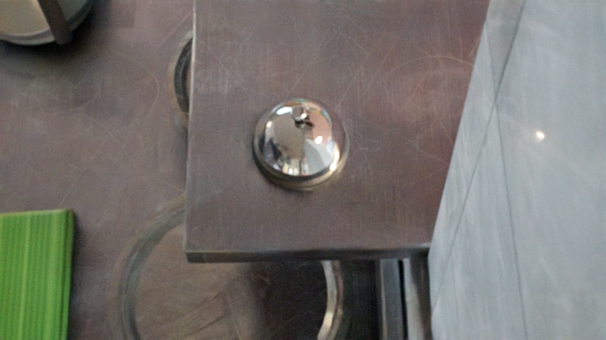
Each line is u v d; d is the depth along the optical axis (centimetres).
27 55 128.9
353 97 86.3
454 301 65.5
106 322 111.6
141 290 107.2
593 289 32.3
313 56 88.4
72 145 122.5
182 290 107.2
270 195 82.0
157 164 121.0
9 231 114.0
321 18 90.4
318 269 108.0
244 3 91.3
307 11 90.8
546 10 37.8
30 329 108.4
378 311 108.9
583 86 32.9
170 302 106.5
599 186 31.3
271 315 105.6
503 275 47.8
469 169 57.6
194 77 87.6
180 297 106.8
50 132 123.4
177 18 131.4
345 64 88.0
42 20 122.6
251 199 81.8
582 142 33.1
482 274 53.9
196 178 82.8
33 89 126.5
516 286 44.8
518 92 43.3
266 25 90.1
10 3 119.5
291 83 87.1
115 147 122.3
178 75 119.6
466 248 59.5
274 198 81.8
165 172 120.5
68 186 119.8
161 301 106.6
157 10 132.1
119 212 118.0
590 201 32.3
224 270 108.2
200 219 81.0
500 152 47.8
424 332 85.1
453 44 88.8
